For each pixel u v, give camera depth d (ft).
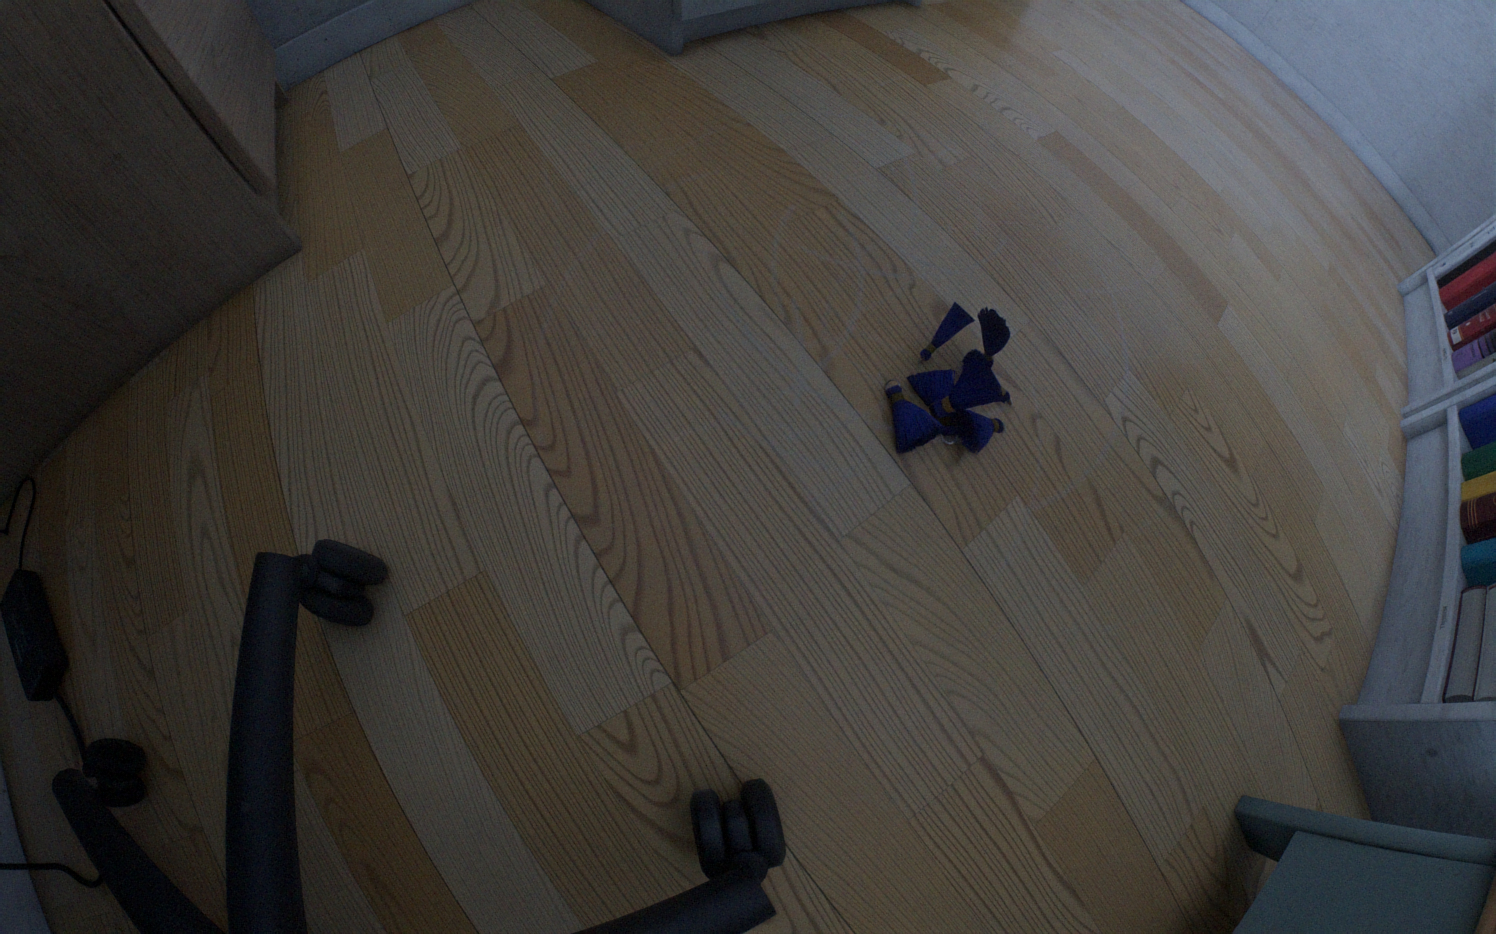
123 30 0.538
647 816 0.738
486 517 0.982
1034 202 1.349
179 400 1.120
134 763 0.630
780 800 0.744
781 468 1.012
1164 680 0.750
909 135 1.470
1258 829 0.479
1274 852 0.421
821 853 0.692
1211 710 0.693
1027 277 1.215
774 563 0.933
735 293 1.193
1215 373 1.076
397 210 1.370
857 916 0.626
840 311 1.167
